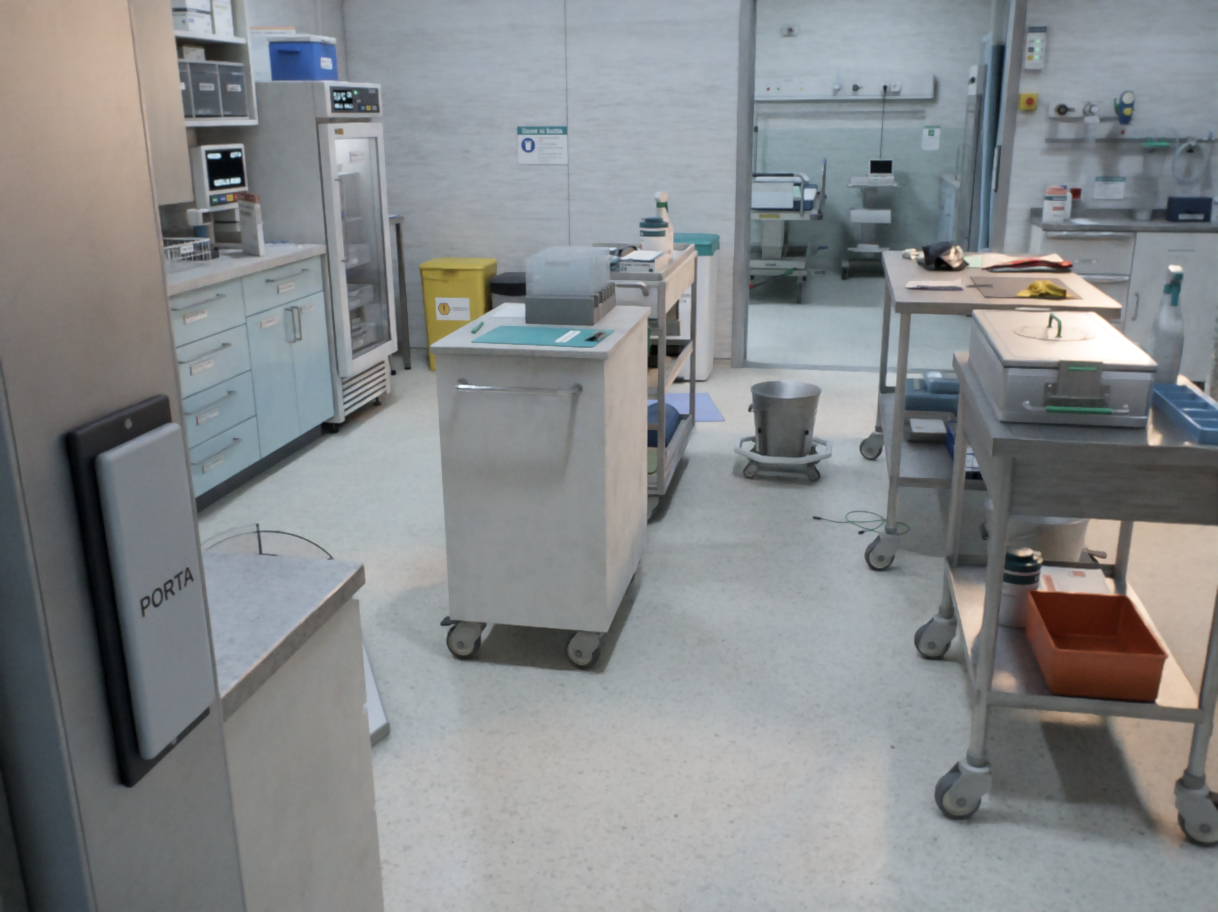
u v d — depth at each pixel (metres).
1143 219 5.765
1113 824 2.358
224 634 1.244
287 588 1.364
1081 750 2.631
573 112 6.343
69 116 0.661
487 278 6.440
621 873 2.218
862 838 2.319
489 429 2.841
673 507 4.270
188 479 0.806
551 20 6.219
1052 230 5.972
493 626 3.290
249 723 1.179
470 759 2.613
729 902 2.134
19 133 0.622
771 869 2.226
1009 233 6.081
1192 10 5.603
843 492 4.423
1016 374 2.178
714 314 6.370
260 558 1.457
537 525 2.894
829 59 10.043
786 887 2.174
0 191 0.610
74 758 0.695
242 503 4.349
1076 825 2.355
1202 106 5.720
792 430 4.525
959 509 2.932
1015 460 2.181
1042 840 2.308
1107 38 5.713
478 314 6.411
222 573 1.410
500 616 2.995
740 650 3.132
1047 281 3.455
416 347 6.951
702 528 4.052
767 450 4.593
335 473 4.704
